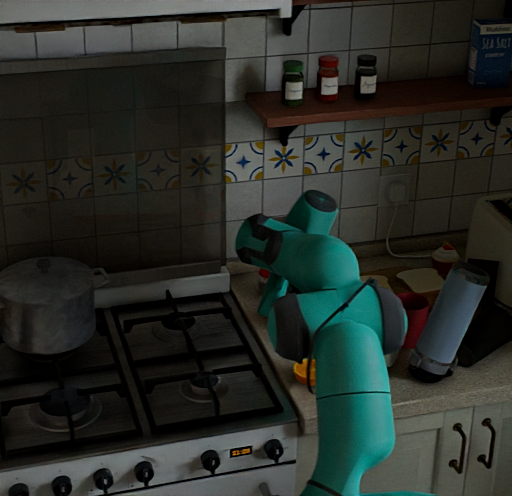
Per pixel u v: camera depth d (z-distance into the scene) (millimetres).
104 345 2406
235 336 2450
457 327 2226
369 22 2494
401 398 2229
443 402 2246
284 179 2611
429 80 2581
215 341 2430
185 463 2152
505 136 2739
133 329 2468
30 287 2260
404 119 2634
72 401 2175
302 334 1659
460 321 2222
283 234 1910
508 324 2362
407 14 2513
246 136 2531
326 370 1601
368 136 2625
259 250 1957
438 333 2234
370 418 1569
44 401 2176
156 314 2528
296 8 2332
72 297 2253
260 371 2287
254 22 2413
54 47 2310
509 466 2445
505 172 2789
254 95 2465
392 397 2231
